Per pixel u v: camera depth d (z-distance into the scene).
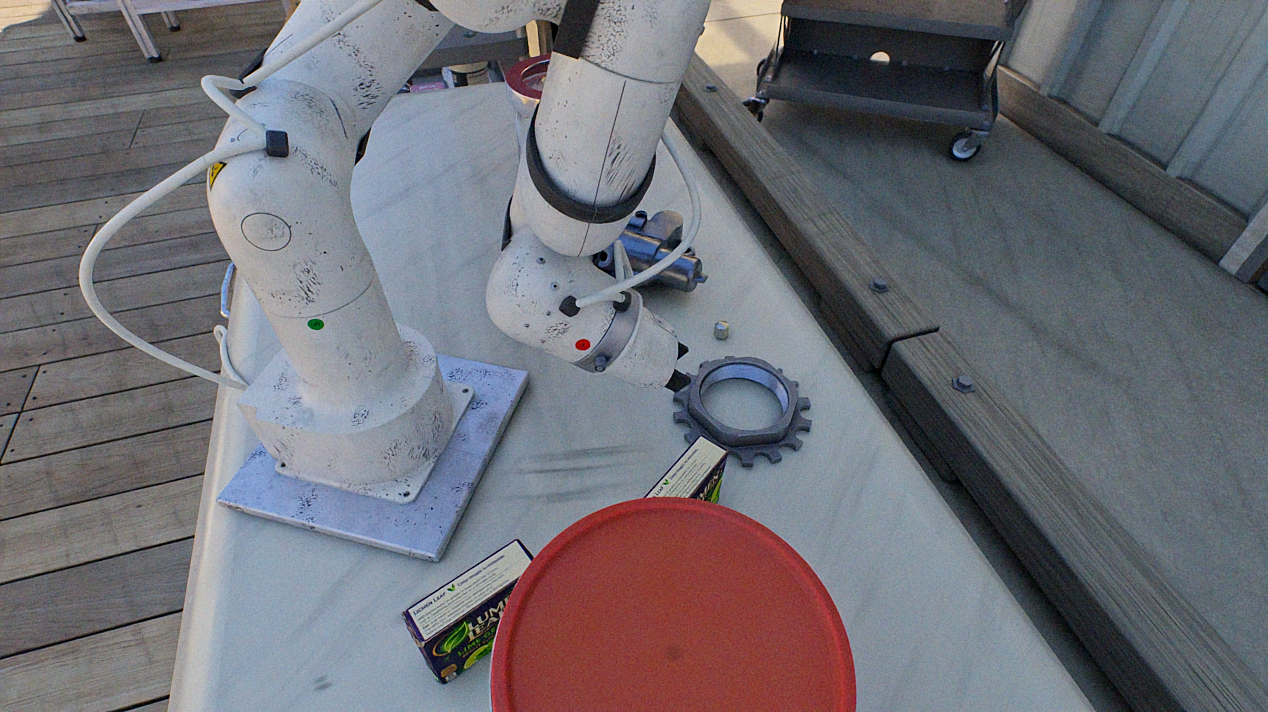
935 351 1.347
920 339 1.370
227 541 0.542
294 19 0.453
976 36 1.901
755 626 0.357
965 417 1.232
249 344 0.696
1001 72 2.299
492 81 2.196
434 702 0.459
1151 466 1.334
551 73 0.399
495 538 0.544
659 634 0.353
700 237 0.829
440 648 0.431
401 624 0.495
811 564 0.531
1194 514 1.260
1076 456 1.352
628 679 0.338
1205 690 0.909
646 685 0.336
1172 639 0.955
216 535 0.548
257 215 0.390
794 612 0.362
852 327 1.503
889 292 1.470
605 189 0.422
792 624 0.358
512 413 0.628
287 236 0.403
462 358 0.682
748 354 0.690
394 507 0.548
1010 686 0.470
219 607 0.505
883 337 1.394
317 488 0.561
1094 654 1.029
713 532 0.395
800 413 0.638
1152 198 1.893
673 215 0.786
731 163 1.953
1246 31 1.615
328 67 0.461
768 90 2.146
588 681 0.337
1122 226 1.883
